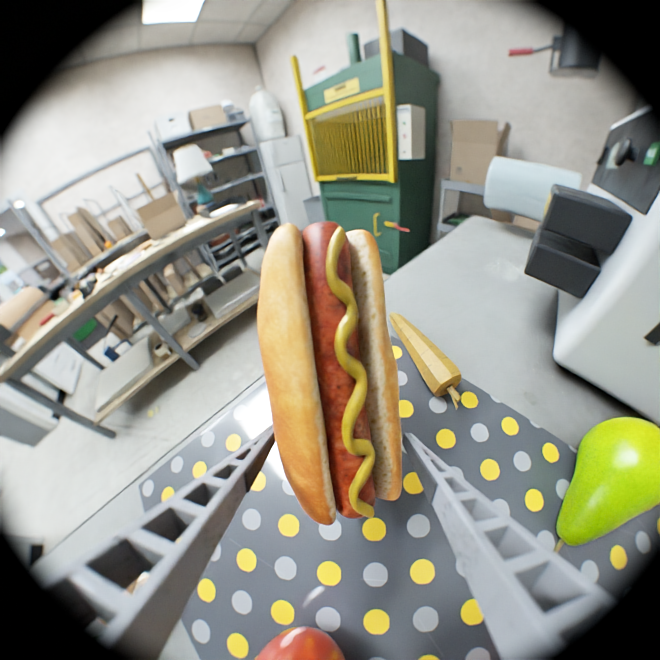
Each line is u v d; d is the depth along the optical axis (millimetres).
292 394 76
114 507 126
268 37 1295
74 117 822
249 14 917
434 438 156
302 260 79
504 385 174
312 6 860
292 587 92
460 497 51
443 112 1112
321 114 1175
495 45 562
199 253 2672
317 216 2238
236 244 1913
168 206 1140
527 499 103
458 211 1581
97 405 988
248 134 2225
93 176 1267
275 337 78
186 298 2310
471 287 283
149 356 1266
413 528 112
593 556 58
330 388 81
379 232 1672
